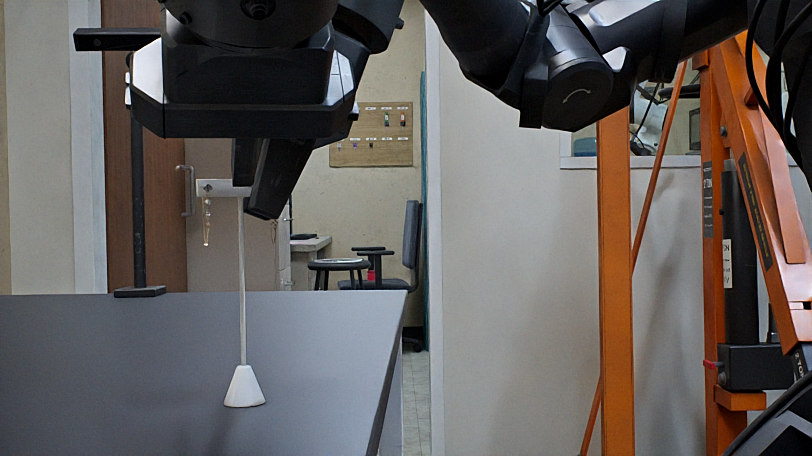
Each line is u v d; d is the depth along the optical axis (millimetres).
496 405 2706
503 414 2707
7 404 593
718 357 2248
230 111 466
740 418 2294
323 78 463
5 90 2644
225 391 624
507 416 2708
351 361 737
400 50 6154
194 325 976
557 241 2697
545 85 762
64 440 498
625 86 806
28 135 2655
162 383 656
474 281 2695
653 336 2710
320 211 6172
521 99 776
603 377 2019
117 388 640
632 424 2009
